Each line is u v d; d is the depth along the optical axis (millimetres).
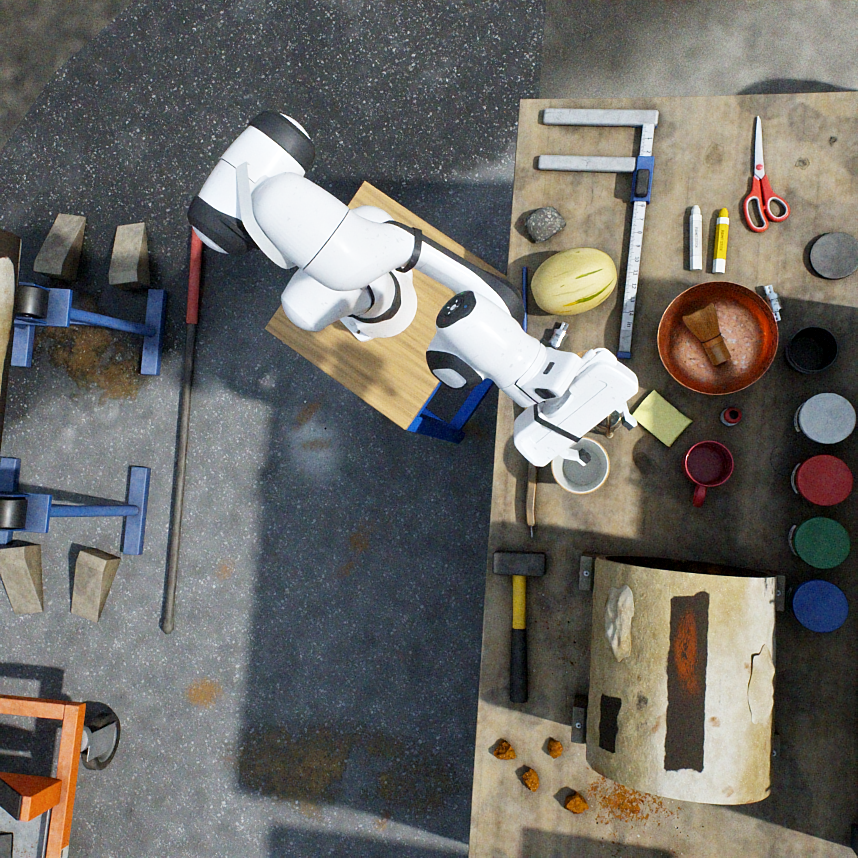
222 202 1356
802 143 1785
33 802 2490
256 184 1351
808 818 1700
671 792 1447
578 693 1786
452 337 1314
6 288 2344
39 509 2519
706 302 1762
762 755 1482
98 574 2826
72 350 2981
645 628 1483
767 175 1792
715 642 1456
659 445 1791
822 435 1645
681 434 1785
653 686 1469
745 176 1799
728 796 1444
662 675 1465
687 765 1447
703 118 1822
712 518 1764
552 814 1779
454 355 1353
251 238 1388
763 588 1492
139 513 2870
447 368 1367
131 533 2870
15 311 2463
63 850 2608
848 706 1700
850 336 1744
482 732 1814
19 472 2980
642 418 1789
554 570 1810
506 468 1842
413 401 2008
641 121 1825
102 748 2741
